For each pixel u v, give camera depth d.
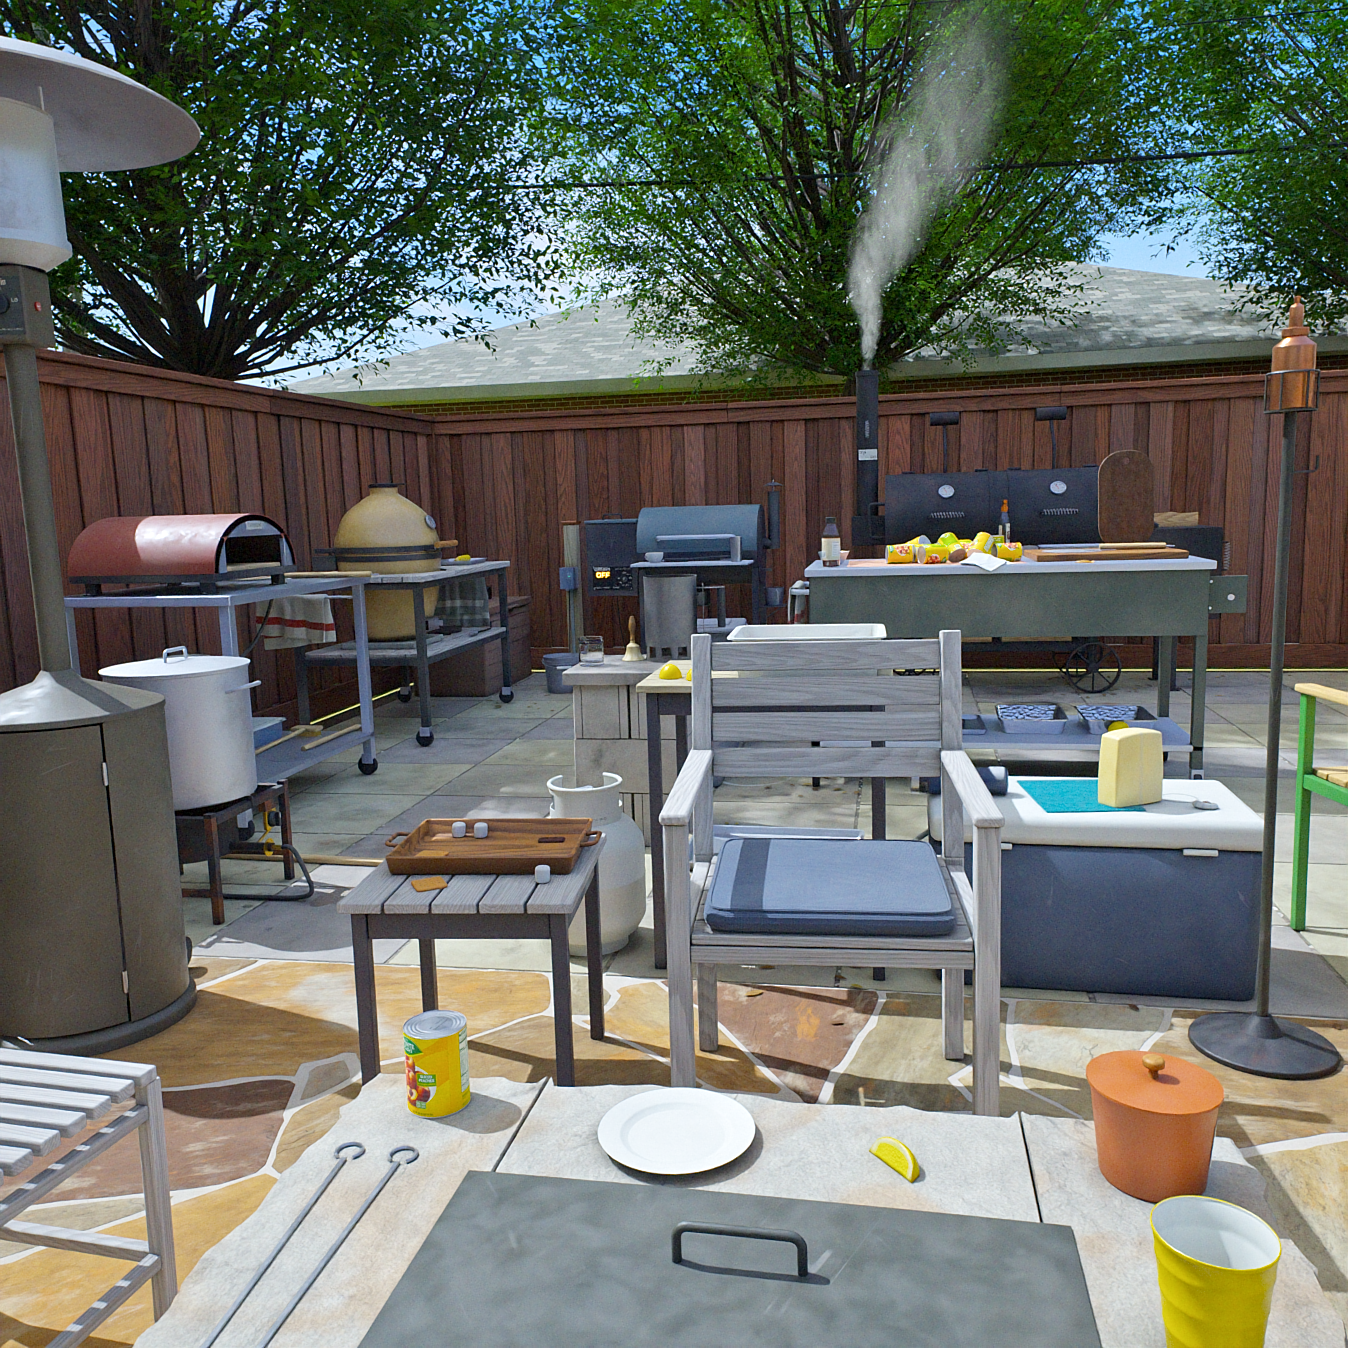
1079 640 6.893
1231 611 4.354
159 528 4.244
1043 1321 1.019
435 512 8.367
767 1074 2.398
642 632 7.309
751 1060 2.457
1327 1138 2.126
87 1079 1.597
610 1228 1.160
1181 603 4.349
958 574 4.489
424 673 5.712
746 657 2.435
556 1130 1.347
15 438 2.566
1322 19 20.083
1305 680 6.943
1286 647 7.424
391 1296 1.074
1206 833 2.620
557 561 8.300
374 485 5.995
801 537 7.917
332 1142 1.340
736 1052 2.490
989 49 11.013
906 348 13.401
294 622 5.242
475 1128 1.358
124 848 2.597
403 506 5.950
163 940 2.703
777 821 4.251
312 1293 1.087
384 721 6.510
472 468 8.300
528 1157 1.294
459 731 6.148
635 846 3.022
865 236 11.594
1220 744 5.309
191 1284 1.108
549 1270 1.101
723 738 2.440
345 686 6.996
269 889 3.669
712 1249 1.124
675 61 11.261
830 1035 2.555
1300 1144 2.108
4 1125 1.488
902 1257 1.105
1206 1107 1.161
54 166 2.517
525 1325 1.030
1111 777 2.737
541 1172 1.265
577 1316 1.039
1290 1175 2.012
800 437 7.821
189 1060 2.543
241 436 5.921
